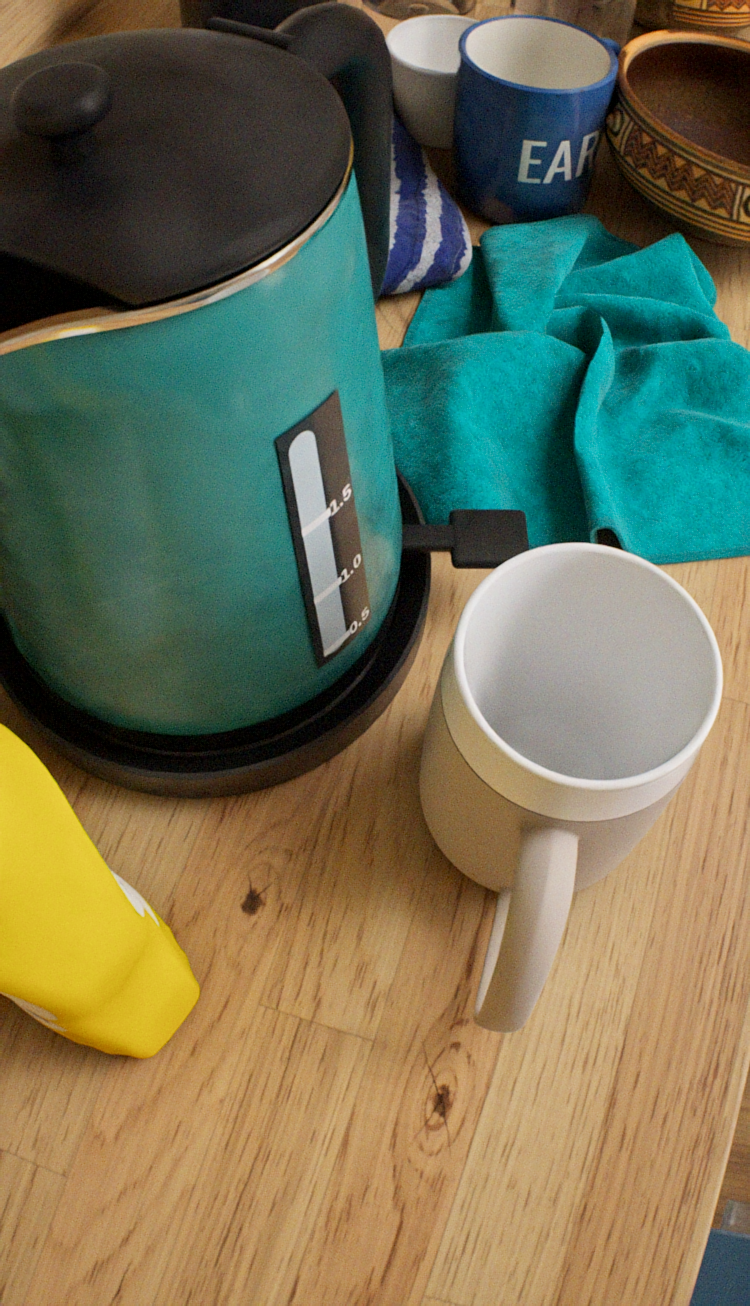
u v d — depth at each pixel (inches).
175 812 14.92
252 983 13.79
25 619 12.63
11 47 22.86
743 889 14.51
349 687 15.31
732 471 17.86
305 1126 12.89
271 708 13.99
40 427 9.22
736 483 17.83
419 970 13.93
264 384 9.56
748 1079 45.67
